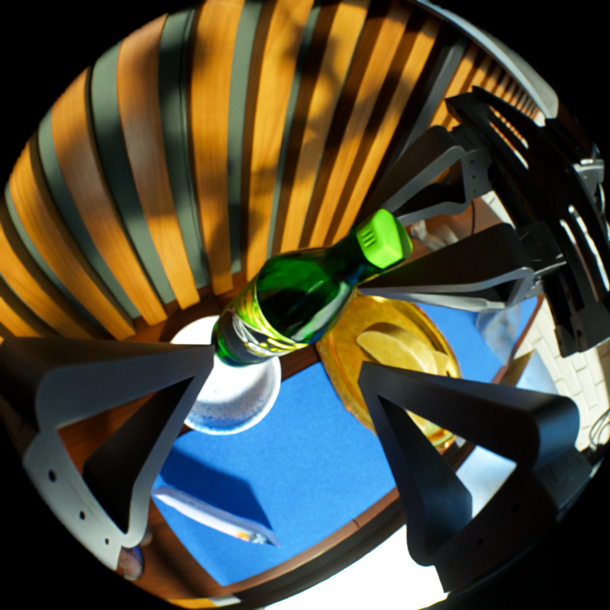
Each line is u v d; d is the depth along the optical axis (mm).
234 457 303
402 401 69
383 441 76
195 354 78
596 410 549
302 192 320
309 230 426
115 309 283
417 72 210
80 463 233
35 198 107
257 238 350
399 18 125
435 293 114
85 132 106
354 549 288
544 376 466
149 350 55
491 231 78
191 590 178
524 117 65
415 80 223
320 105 213
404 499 57
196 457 291
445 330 466
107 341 51
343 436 345
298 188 310
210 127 177
